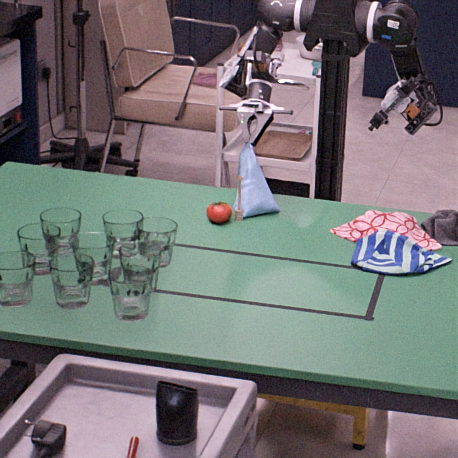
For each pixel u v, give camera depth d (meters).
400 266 2.509
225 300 2.327
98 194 2.781
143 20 4.692
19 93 3.985
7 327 2.145
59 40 5.362
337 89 3.027
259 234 2.647
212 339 2.175
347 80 3.056
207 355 2.118
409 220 2.750
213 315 2.264
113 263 2.438
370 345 2.209
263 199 2.739
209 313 2.270
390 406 2.118
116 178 2.888
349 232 2.694
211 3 6.585
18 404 1.701
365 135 5.828
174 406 1.681
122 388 1.820
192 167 5.190
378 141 5.759
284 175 5.201
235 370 2.112
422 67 3.024
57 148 5.058
